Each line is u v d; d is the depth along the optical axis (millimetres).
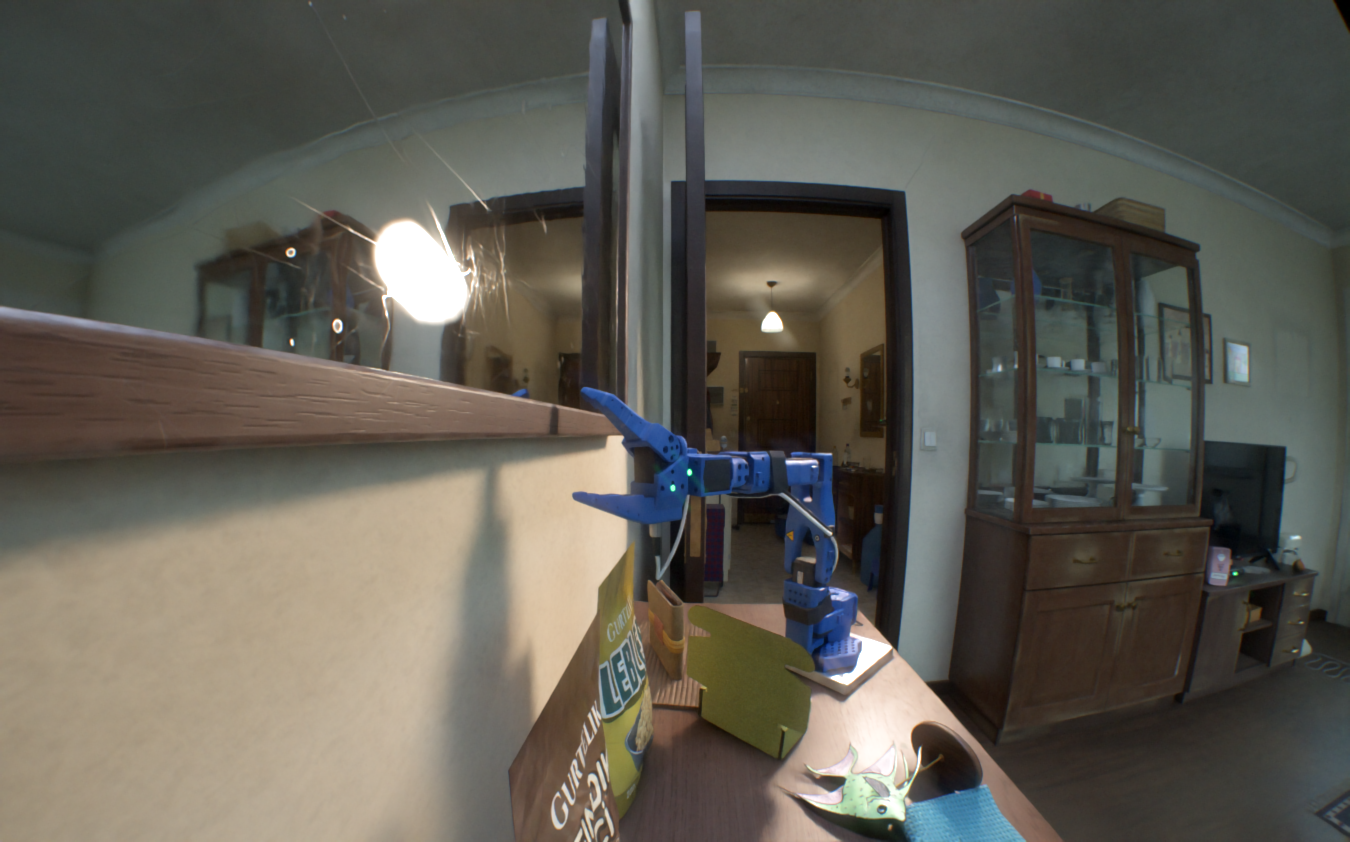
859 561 4109
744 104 1730
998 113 1593
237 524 101
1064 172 1594
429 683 201
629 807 335
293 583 122
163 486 78
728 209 1868
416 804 179
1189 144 1324
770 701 396
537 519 368
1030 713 1361
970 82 1502
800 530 534
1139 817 891
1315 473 1468
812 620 512
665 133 1771
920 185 1684
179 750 75
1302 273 1392
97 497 61
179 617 81
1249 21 644
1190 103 1106
